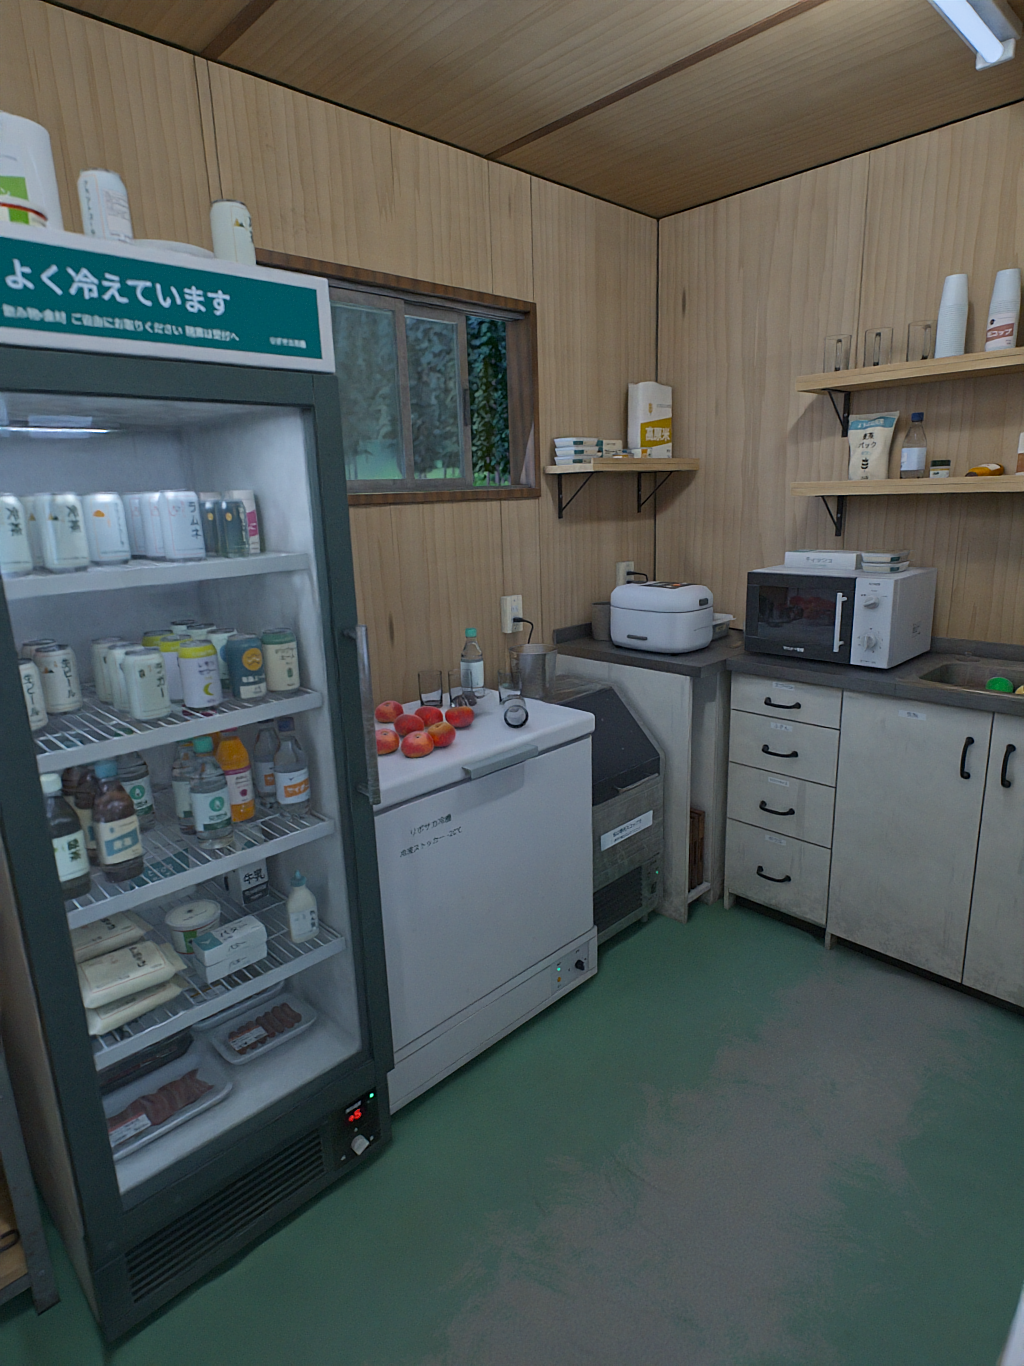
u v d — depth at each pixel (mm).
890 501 2472
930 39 1753
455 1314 1397
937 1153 1694
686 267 2820
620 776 2342
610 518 2930
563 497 2733
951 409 2301
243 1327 1388
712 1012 2171
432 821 1746
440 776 1737
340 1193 1648
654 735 2548
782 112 2076
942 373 2122
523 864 1987
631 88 1911
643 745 2465
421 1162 1717
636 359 2899
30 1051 1331
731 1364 1303
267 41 1671
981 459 2270
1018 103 2054
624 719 2496
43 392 1036
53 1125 1301
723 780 2651
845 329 2470
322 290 1290
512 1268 1476
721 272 2728
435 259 2216
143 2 1527
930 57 1828
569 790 2073
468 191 2260
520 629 2625
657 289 2942
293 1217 1597
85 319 1057
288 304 1252
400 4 1561
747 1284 1432
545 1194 1629
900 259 2322
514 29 1659
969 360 2070
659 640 2515
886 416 2367
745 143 2258
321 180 1946
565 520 2758
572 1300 1414
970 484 2123
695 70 1849
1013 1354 488
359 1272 1479
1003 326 2074
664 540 3112
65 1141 1236
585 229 2613
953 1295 1400
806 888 2432
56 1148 1330
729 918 2637
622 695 2575
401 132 2081
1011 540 2255
